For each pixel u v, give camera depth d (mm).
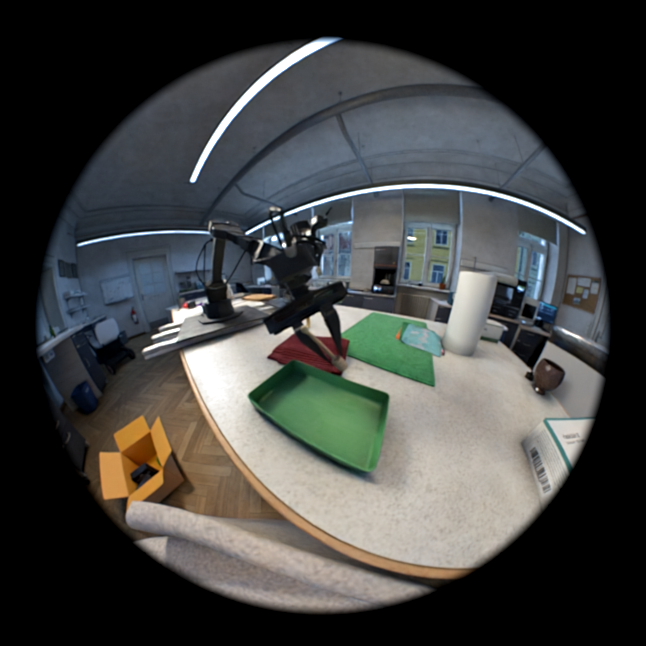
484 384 201
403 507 66
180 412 783
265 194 2559
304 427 169
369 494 87
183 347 349
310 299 220
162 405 771
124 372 910
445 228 1775
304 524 60
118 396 578
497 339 362
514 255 1021
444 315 1597
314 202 1934
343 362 221
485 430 113
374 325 555
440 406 182
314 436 156
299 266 125
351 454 132
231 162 1274
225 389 222
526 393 127
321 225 410
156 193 1096
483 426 120
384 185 1328
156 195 1144
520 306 909
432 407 184
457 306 322
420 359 316
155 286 2349
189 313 747
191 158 834
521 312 972
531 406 95
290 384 249
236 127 643
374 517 63
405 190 1715
